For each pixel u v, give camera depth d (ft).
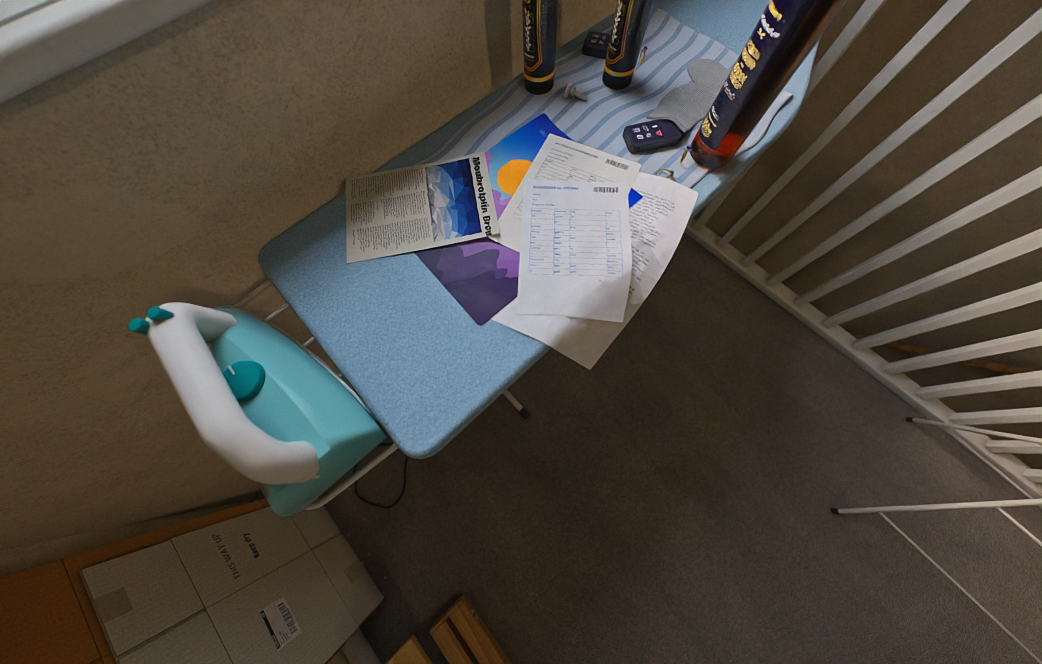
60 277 1.199
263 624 2.428
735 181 3.800
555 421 3.979
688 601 3.386
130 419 1.811
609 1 2.078
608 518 3.639
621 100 1.671
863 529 3.563
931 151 4.454
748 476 3.749
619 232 1.413
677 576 3.457
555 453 3.863
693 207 1.465
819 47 4.588
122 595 1.977
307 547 3.177
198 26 1.012
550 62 1.556
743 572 3.458
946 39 3.800
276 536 3.014
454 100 1.809
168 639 1.991
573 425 3.960
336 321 1.316
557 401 4.054
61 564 1.897
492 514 3.672
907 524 3.571
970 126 4.079
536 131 1.600
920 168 4.636
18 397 1.372
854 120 4.810
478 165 1.537
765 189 6.362
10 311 1.171
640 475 3.772
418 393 1.219
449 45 1.580
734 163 1.534
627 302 1.406
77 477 1.837
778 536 3.556
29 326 1.236
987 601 3.343
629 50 1.518
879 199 5.192
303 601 2.773
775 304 4.411
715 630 3.306
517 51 1.868
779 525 3.589
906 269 5.534
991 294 4.954
